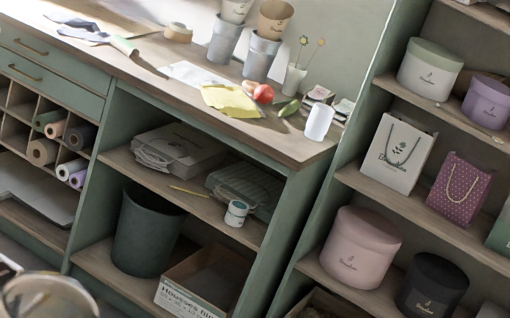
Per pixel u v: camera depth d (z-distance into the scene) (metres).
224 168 2.950
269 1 2.873
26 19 2.907
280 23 2.807
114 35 2.850
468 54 2.535
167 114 3.176
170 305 2.970
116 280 3.076
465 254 2.763
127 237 3.055
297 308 2.994
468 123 2.280
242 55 3.113
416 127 2.557
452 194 2.476
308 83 2.985
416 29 2.551
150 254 3.060
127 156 2.944
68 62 2.848
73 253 3.157
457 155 2.513
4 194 3.341
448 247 2.796
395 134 2.521
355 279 2.711
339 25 2.834
